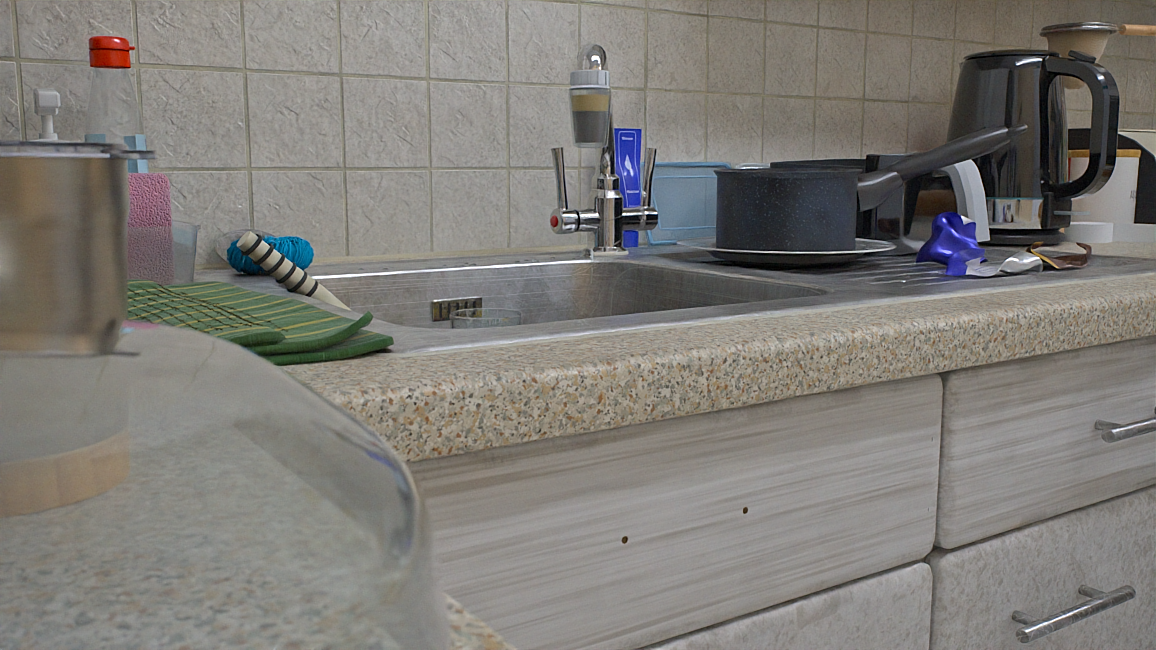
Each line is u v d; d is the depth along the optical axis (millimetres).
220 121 1041
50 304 308
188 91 1021
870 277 996
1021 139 1291
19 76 941
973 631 814
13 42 934
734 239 1098
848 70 1520
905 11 1571
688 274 1026
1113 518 910
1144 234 1385
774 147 1459
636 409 574
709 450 635
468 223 1209
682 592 638
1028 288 877
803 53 1466
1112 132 1243
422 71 1153
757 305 759
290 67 1073
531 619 578
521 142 1234
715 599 654
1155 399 924
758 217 1073
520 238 1250
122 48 910
